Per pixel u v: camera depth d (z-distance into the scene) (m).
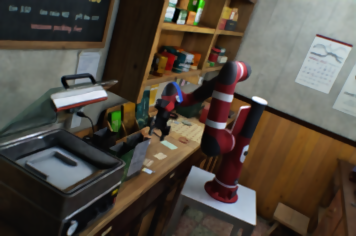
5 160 1.098
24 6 1.118
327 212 2.344
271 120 3.170
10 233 1.131
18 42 1.143
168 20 1.684
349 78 2.842
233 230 2.183
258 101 1.726
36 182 1.057
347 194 2.309
